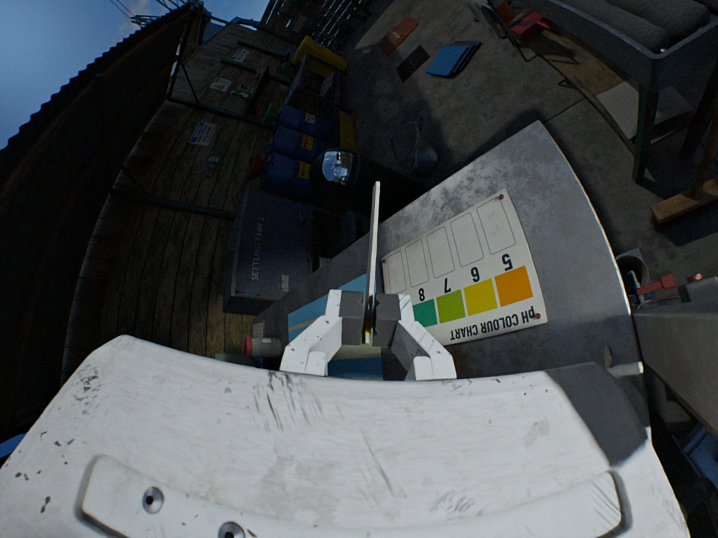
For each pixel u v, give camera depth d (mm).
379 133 2098
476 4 654
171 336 1467
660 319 60
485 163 260
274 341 735
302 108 3234
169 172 1780
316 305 568
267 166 2026
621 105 428
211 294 1778
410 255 344
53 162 578
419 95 1691
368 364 386
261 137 2590
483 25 1138
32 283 577
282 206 1694
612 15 211
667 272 444
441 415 53
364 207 1362
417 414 53
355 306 95
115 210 1439
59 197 706
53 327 792
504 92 1057
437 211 318
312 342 78
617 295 132
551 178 190
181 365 56
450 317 275
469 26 1247
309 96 3457
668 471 190
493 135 1135
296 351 75
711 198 285
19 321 496
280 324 772
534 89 897
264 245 1518
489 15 659
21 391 473
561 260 180
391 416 52
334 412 53
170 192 1751
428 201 334
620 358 121
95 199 1158
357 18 3040
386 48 2256
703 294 52
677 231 417
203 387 52
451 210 299
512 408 53
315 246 2574
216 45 2686
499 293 228
